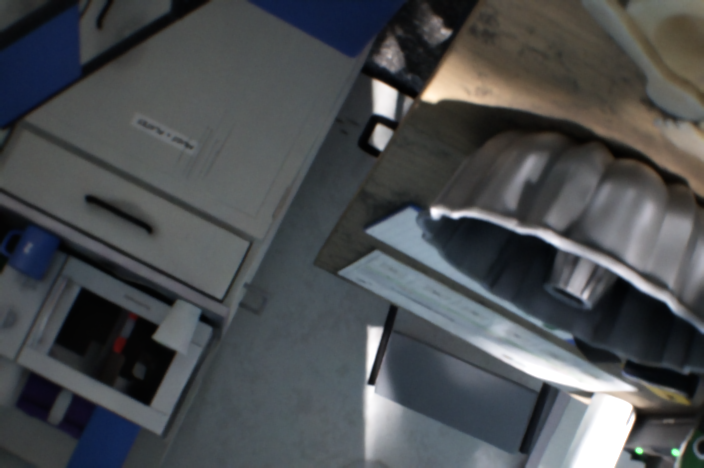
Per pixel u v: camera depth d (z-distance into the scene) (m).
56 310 2.413
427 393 2.811
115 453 2.436
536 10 0.695
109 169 2.324
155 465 2.809
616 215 0.795
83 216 2.287
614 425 1.772
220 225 2.358
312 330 2.986
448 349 3.051
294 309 2.983
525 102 0.843
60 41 1.507
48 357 2.403
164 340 2.333
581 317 1.024
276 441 2.950
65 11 1.396
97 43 2.313
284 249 2.985
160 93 2.331
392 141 1.081
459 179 0.864
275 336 2.970
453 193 0.860
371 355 3.004
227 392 2.934
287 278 2.983
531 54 0.759
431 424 3.028
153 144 2.321
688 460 1.358
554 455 3.321
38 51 1.482
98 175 2.298
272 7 1.780
